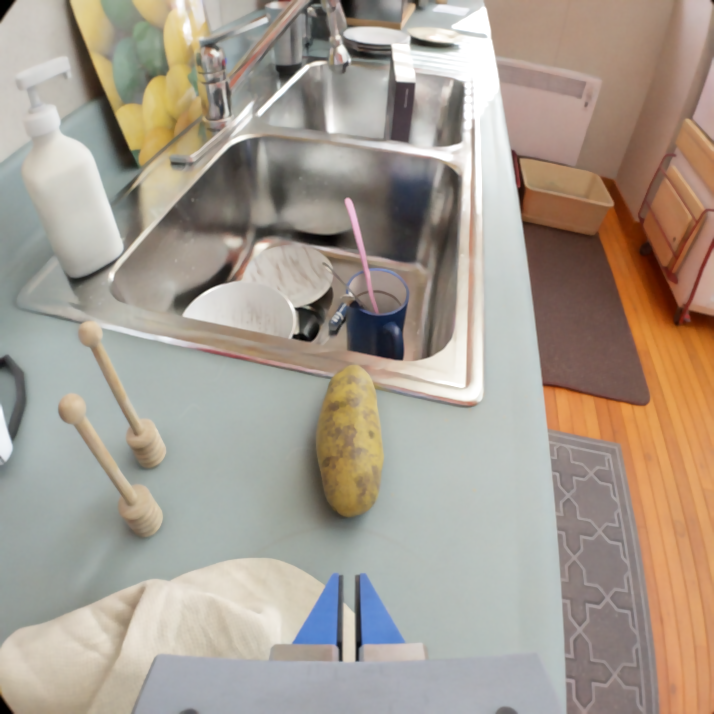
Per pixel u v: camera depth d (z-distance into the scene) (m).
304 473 0.277
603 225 2.183
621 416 1.377
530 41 2.015
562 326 1.630
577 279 1.837
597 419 1.366
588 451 1.279
